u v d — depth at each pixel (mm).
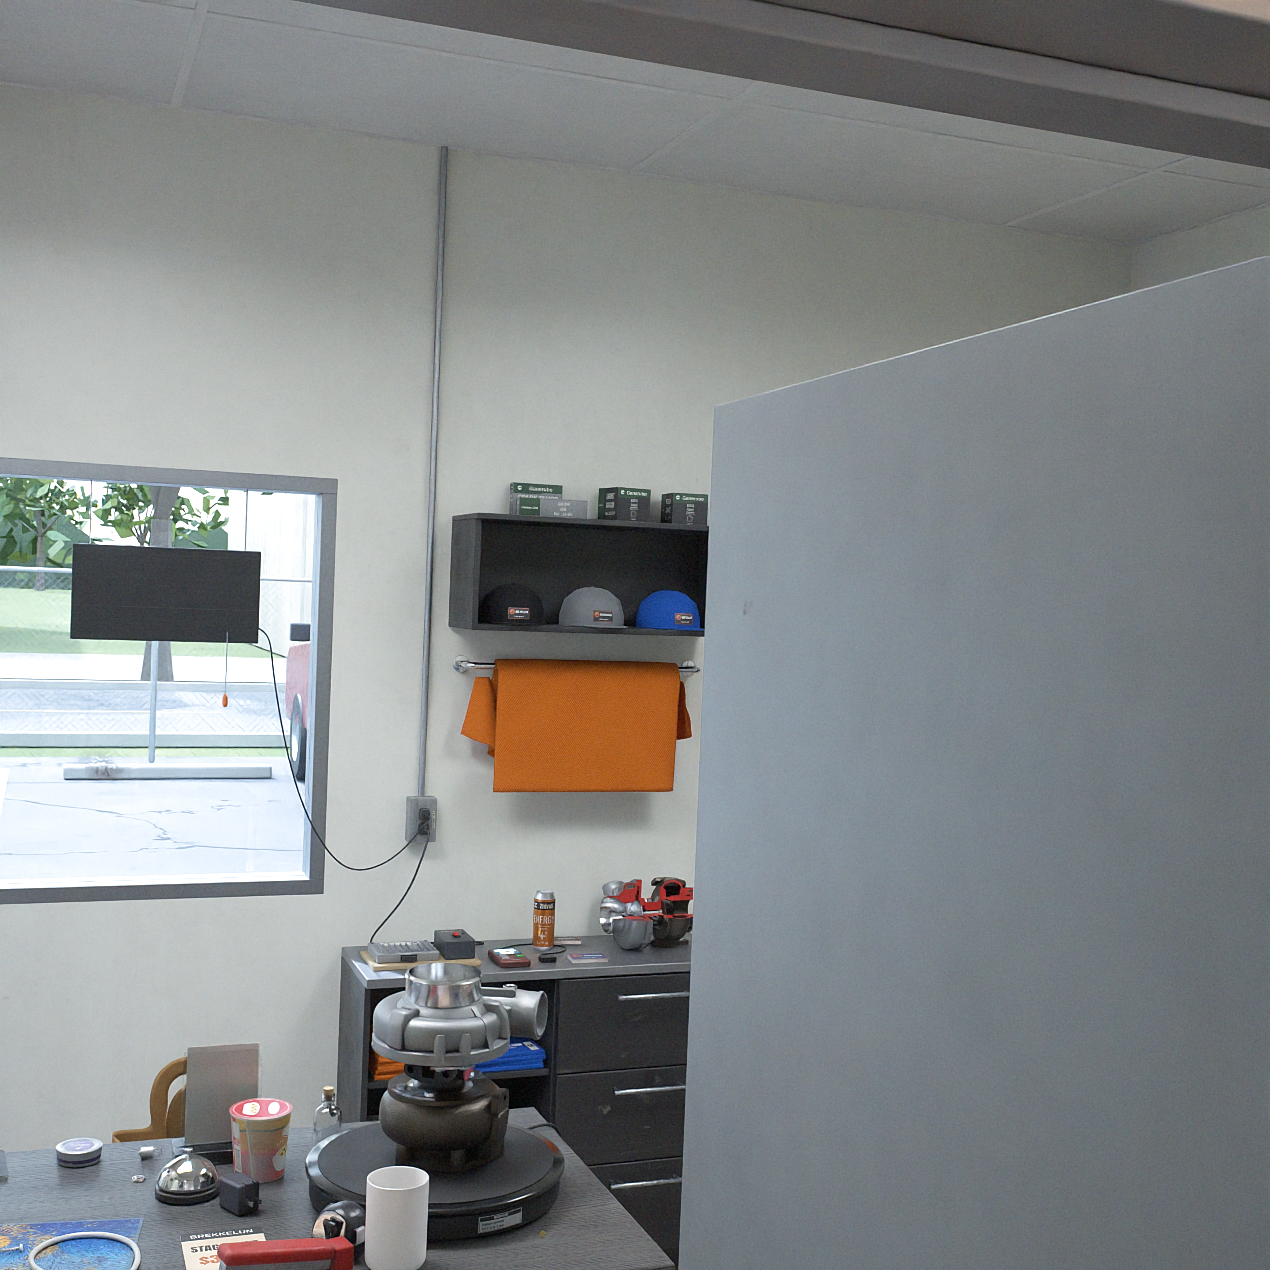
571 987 3963
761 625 1579
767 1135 1529
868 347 4595
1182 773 955
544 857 4299
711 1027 1676
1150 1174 973
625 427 4331
